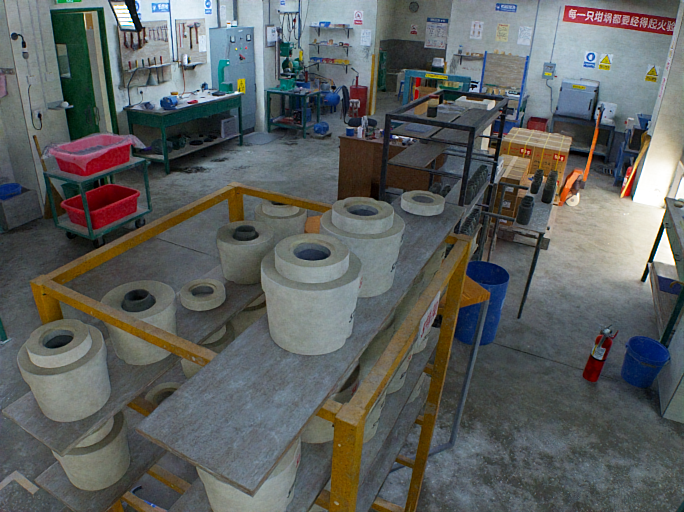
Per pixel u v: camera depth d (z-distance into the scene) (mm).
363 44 9252
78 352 987
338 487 851
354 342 924
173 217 1449
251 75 7814
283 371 846
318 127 7964
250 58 7702
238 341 915
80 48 4492
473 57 8220
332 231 1010
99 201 4767
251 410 762
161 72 6521
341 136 5267
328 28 9444
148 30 6123
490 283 3440
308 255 907
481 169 3803
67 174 4158
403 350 950
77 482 1121
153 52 6300
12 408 1042
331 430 996
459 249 1320
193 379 819
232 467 665
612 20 7160
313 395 797
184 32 6650
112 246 1269
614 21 7152
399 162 3016
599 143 7730
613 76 7486
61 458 1068
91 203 4687
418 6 12893
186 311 1413
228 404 771
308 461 967
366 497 1428
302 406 774
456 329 3385
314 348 876
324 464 962
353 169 5375
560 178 5402
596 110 7523
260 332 942
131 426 1328
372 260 1013
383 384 872
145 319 1131
